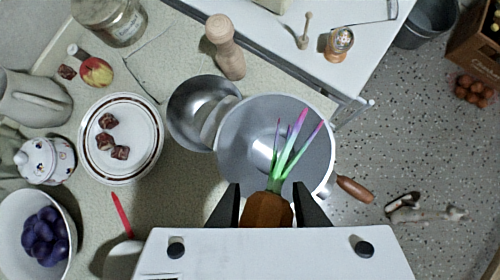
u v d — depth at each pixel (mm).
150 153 500
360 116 1301
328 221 122
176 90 464
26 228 454
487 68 1130
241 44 580
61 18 529
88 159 515
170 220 490
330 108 480
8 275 432
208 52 529
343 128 1305
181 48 539
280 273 77
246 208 146
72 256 432
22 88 426
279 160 153
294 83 496
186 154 504
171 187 499
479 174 1175
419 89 1279
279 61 535
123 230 499
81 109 551
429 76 1280
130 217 501
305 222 123
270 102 271
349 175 1268
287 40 510
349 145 1289
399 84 1297
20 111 435
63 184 532
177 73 532
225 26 348
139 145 512
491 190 1153
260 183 281
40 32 506
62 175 487
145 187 506
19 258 468
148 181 507
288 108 272
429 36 1119
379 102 1298
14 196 457
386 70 1316
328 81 488
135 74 545
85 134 524
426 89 1273
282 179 153
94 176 504
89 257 501
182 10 611
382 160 1256
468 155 1197
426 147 1234
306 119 268
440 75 1273
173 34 547
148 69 542
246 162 296
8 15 428
